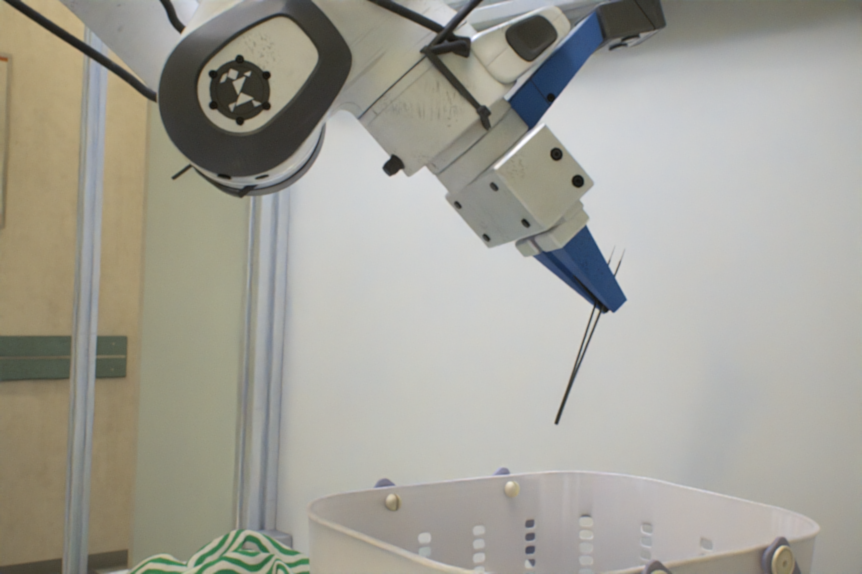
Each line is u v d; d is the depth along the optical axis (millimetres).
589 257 650
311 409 1281
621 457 926
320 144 725
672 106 896
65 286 4064
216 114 587
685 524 794
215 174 610
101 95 1157
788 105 814
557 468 981
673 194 892
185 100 588
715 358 857
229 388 2430
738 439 839
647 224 912
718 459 852
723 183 856
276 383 1325
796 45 811
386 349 1176
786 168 814
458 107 612
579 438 962
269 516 1325
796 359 803
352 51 606
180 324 2604
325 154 1274
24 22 3934
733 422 843
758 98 834
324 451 1258
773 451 816
